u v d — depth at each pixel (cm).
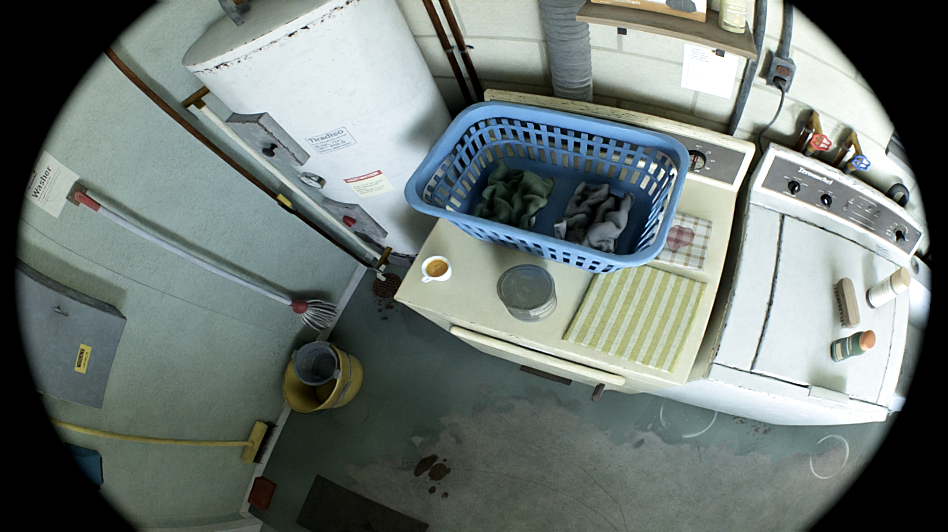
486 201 99.1
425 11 89.3
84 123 59.1
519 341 99.3
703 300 85.1
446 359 185.3
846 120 61.9
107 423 88.7
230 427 152.1
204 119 98.6
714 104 86.9
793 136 81.3
